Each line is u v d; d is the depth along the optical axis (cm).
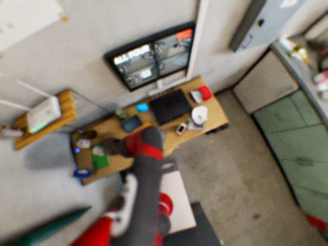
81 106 66.9
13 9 20.2
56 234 49.3
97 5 27.7
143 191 20.1
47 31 27.4
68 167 76.4
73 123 79.5
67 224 53.8
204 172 145.2
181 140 82.7
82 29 31.8
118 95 73.8
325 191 83.7
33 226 42.1
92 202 82.6
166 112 82.5
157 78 64.1
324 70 70.7
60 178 66.9
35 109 44.9
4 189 38.2
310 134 84.7
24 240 34.1
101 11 29.6
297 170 109.0
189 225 72.7
